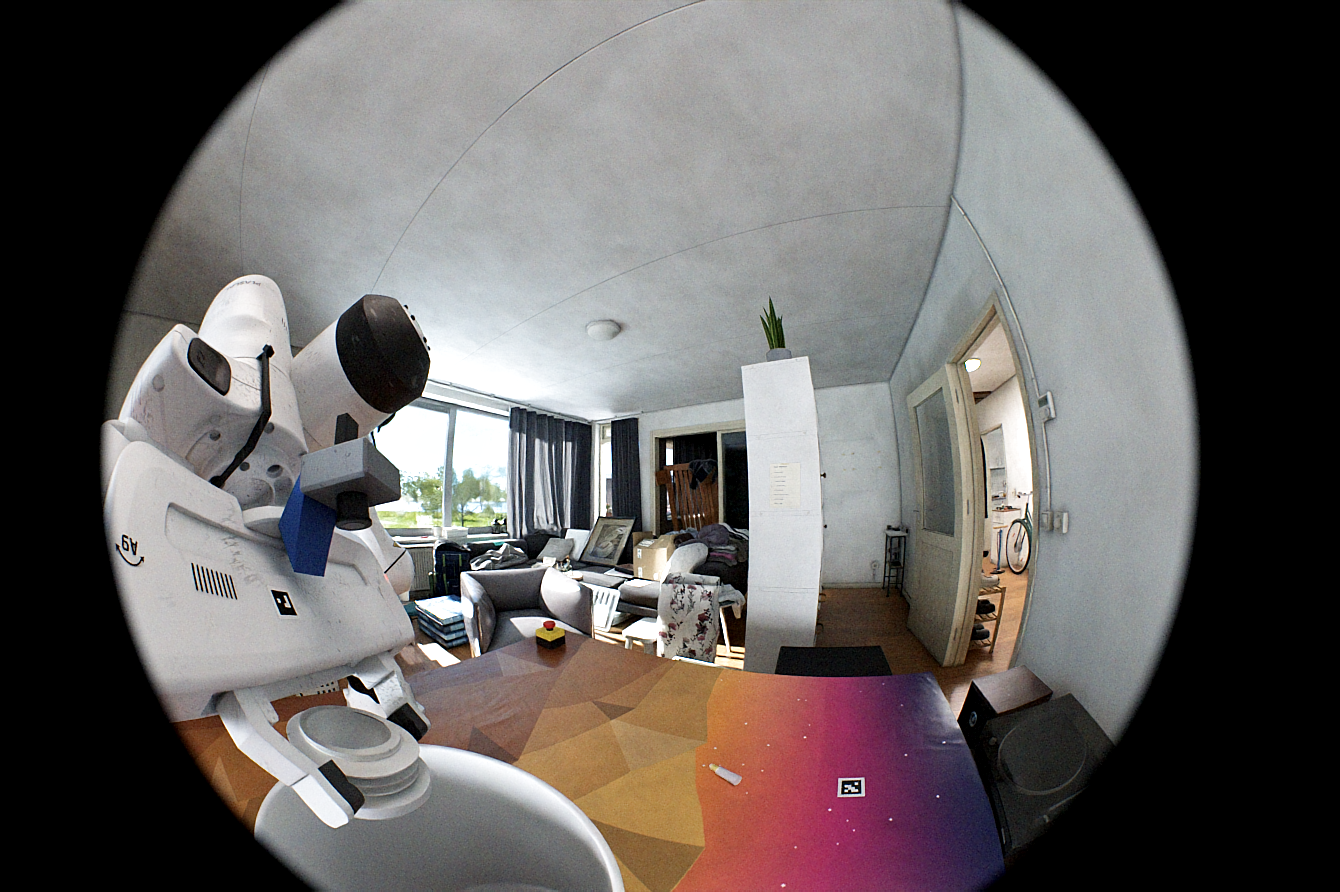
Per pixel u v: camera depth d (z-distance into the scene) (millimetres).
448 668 627
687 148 899
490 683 607
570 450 5215
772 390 1490
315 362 131
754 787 306
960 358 1324
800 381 1420
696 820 250
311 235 779
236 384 50
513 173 955
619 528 3969
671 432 4918
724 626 2191
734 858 166
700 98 646
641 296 2060
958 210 726
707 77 546
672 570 2490
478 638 1298
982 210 545
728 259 1639
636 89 613
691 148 897
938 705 343
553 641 862
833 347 2657
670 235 1461
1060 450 463
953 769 165
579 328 2481
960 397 1394
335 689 860
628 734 478
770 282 1824
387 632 116
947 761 190
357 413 165
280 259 771
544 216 1262
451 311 1989
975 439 1324
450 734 380
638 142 871
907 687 454
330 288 1273
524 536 4179
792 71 448
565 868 110
